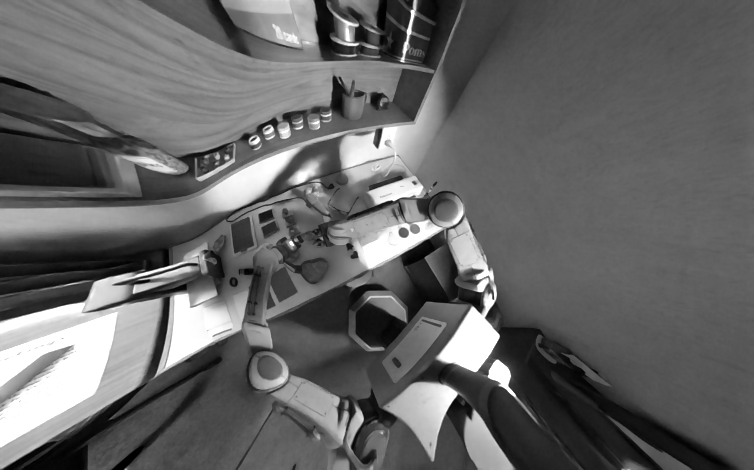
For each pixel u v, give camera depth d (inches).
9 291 17.70
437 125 38.16
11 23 9.07
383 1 11.29
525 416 5.06
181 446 31.21
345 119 20.07
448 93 27.60
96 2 6.41
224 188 21.69
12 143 10.58
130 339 17.76
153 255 21.07
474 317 13.03
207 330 18.64
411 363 12.43
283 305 24.70
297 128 17.68
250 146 14.97
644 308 19.07
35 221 15.68
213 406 32.71
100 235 17.82
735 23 13.24
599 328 22.49
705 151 14.20
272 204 30.35
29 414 16.23
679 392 21.76
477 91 24.61
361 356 48.44
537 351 27.53
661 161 14.85
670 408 23.20
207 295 18.94
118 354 17.36
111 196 10.53
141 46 9.37
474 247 14.90
